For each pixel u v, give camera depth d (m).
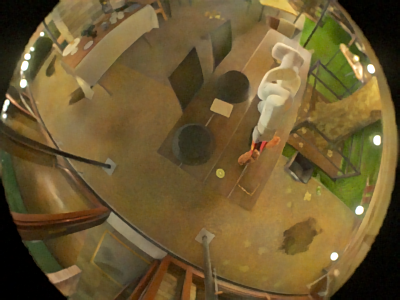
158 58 2.230
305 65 1.325
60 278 0.801
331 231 1.601
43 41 1.952
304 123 1.410
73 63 1.231
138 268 1.574
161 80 2.131
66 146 1.940
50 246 1.506
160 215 1.746
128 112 2.030
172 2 2.690
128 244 1.653
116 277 1.511
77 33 1.290
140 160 1.889
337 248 1.496
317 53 2.345
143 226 1.713
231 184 1.081
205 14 2.431
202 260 1.615
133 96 2.083
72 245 1.585
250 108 1.202
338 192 1.748
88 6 1.061
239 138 1.151
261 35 1.408
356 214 1.612
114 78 2.171
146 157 1.896
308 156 1.862
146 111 2.027
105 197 1.785
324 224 1.643
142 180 1.836
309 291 1.307
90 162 1.431
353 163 1.836
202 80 1.570
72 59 1.252
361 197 1.680
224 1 2.688
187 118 1.186
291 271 1.504
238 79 1.262
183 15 2.514
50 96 2.188
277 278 1.494
